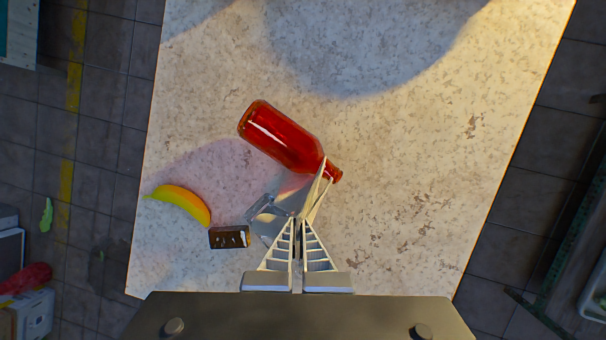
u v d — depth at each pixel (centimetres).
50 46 134.4
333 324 8.3
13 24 107.9
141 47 126.7
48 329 161.5
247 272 11.2
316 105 38.7
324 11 36.6
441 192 37.7
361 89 37.3
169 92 42.0
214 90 40.8
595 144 103.1
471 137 36.0
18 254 153.1
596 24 97.3
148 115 131.5
